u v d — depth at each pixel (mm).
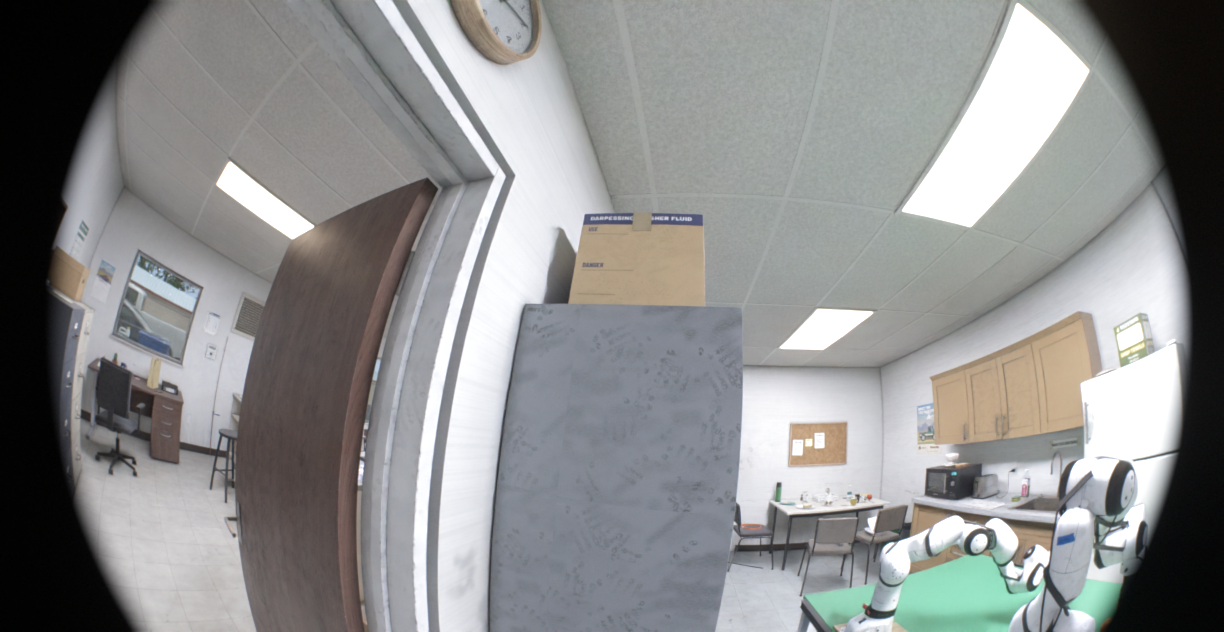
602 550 484
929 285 1592
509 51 424
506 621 451
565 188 876
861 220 1238
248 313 2403
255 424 462
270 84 525
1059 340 712
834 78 649
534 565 491
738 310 586
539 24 499
